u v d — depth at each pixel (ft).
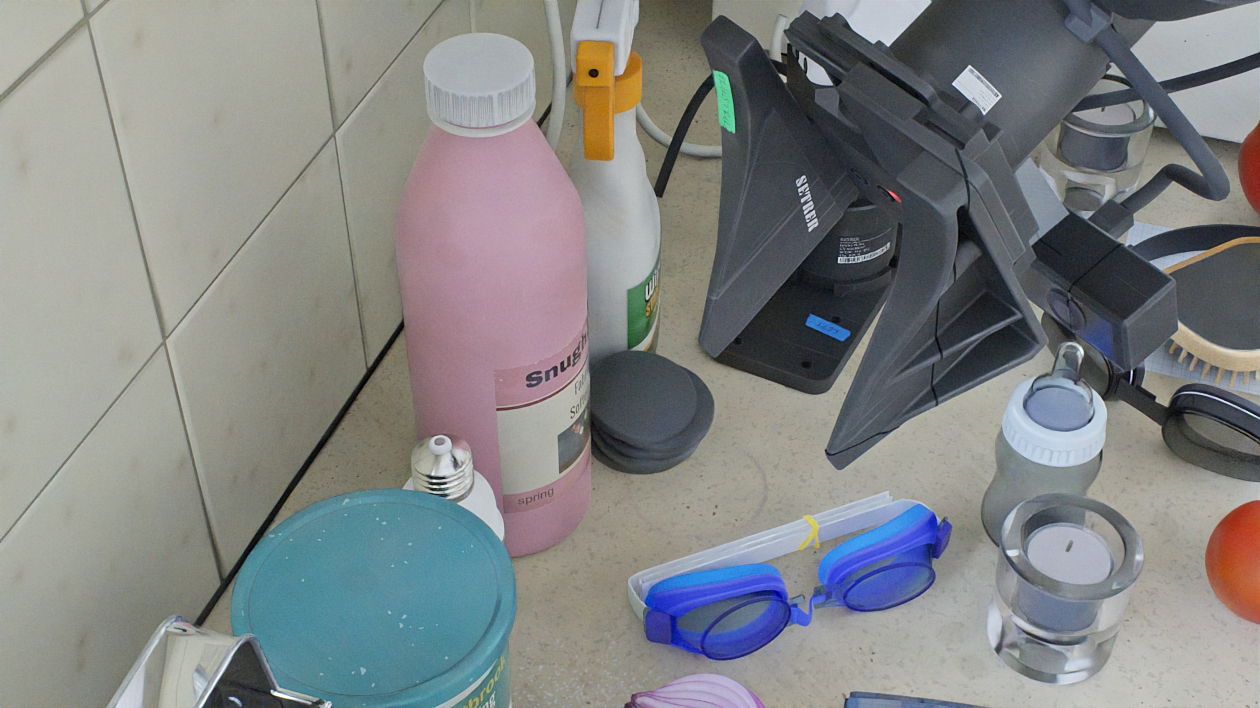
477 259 2.398
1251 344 3.005
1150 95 1.830
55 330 2.167
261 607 2.225
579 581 2.778
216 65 2.382
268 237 2.645
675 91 3.748
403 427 3.027
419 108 3.062
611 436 2.910
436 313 2.477
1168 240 3.298
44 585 2.280
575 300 2.532
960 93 1.814
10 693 2.263
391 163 3.004
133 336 2.343
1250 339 3.016
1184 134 1.846
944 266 1.733
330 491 2.920
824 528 2.743
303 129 2.668
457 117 2.312
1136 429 3.016
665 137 3.534
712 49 1.879
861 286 3.204
